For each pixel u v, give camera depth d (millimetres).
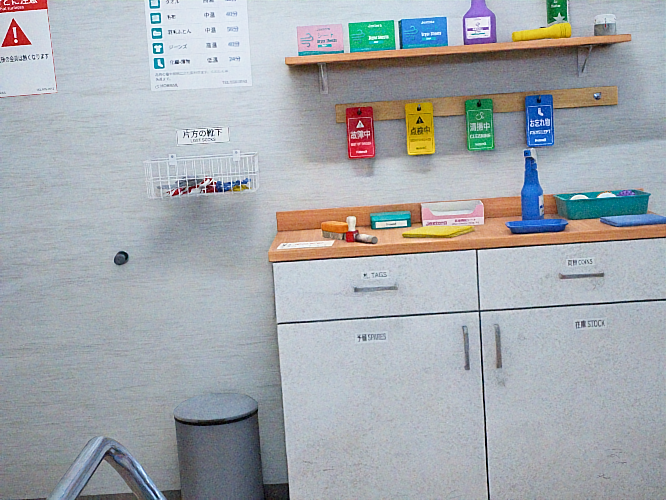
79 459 1195
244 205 3550
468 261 3115
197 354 3616
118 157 3533
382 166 3530
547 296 3126
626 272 3115
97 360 3622
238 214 3554
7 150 3534
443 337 3145
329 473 3200
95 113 3516
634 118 3503
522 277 3120
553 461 3190
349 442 3188
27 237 3570
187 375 3626
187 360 3619
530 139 3475
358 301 3133
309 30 3340
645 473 3192
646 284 3119
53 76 3501
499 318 3136
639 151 3517
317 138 3520
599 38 3275
